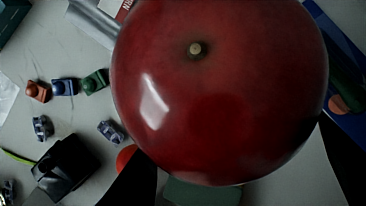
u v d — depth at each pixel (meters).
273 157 0.116
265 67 0.108
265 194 0.468
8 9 0.527
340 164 0.117
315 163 0.436
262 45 0.108
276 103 0.108
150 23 0.121
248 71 0.107
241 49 0.108
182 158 0.119
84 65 0.548
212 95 0.108
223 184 0.126
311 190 0.443
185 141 0.114
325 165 0.432
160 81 0.114
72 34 0.547
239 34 0.109
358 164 0.112
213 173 0.119
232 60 0.108
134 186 0.149
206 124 0.110
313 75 0.115
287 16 0.116
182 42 0.114
